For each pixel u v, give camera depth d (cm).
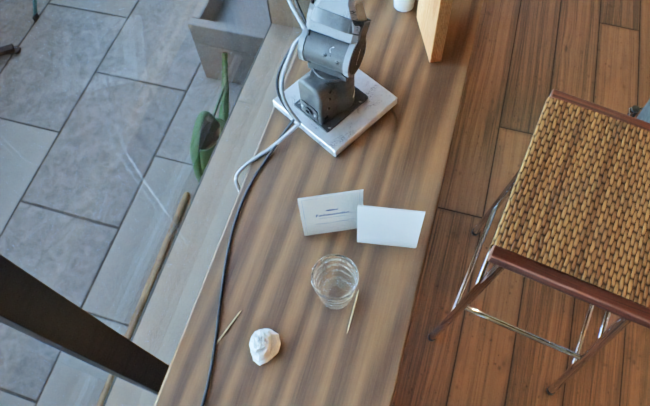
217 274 82.0
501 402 165.7
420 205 85.9
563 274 103.1
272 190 88.0
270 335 75.4
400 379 170.0
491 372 169.8
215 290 80.9
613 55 223.7
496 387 167.7
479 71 222.1
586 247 105.5
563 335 173.9
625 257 104.3
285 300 79.9
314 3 78.5
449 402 166.3
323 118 89.3
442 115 93.3
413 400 167.0
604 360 169.8
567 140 116.6
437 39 93.1
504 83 219.0
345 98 89.0
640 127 117.0
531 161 114.6
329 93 85.2
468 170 202.0
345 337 77.2
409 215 73.3
